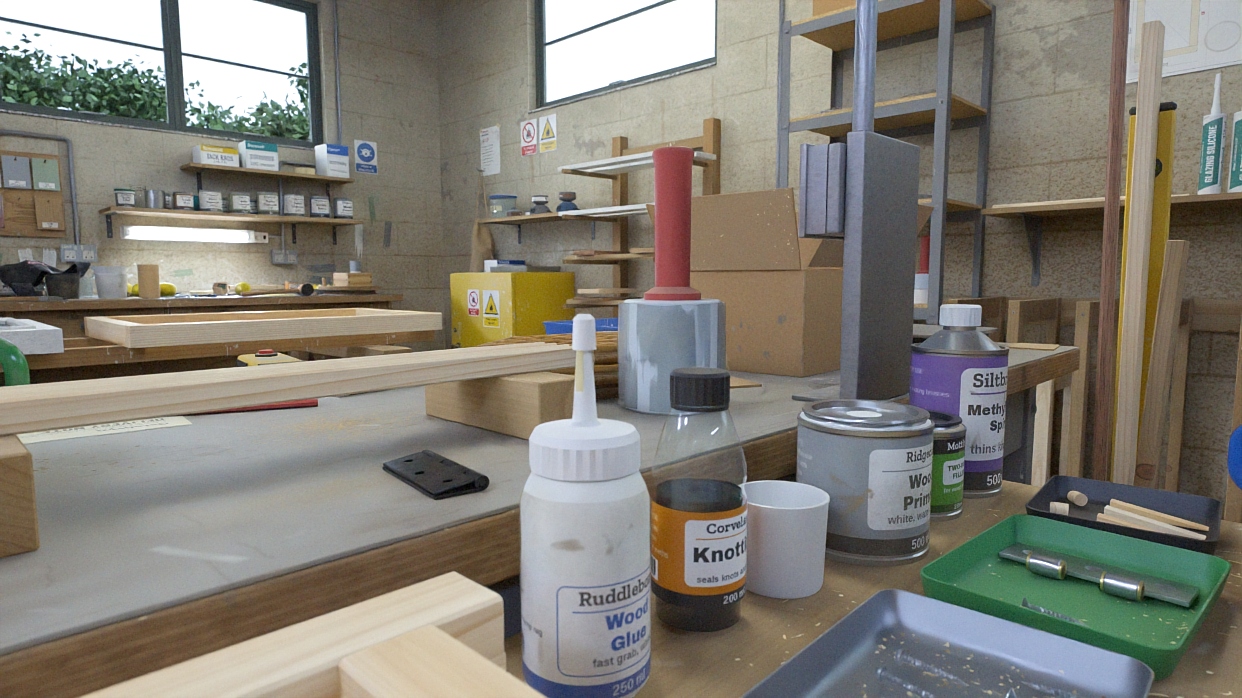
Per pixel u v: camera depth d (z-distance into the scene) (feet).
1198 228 7.068
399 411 2.138
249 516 1.199
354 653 0.764
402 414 2.091
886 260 2.235
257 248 13.861
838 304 3.018
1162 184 3.399
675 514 1.231
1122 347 3.435
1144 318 3.462
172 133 12.733
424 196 16.300
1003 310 8.238
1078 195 7.753
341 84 14.791
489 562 1.223
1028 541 1.658
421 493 1.323
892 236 2.253
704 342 2.059
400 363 1.614
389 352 7.270
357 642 0.783
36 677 0.795
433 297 16.640
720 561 1.229
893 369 2.326
